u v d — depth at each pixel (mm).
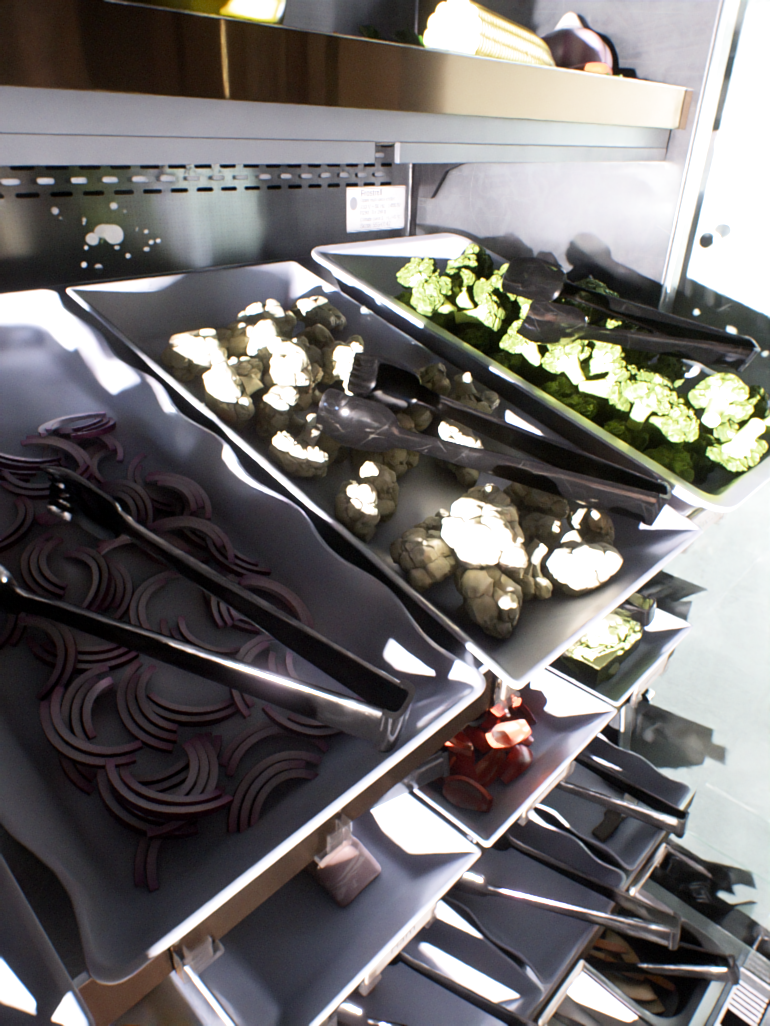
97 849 289
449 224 921
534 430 581
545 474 487
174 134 346
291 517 434
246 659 367
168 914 259
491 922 778
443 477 553
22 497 430
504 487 562
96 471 458
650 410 584
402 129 449
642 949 1027
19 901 240
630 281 781
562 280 650
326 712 319
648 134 669
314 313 642
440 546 429
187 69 328
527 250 856
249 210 771
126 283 607
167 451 487
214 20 329
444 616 397
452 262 727
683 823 829
